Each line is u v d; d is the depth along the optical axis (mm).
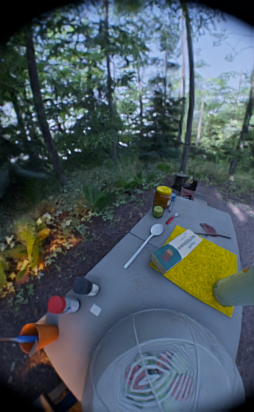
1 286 471
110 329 147
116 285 249
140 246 366
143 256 331
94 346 110
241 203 2057
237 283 130
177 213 521
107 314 180
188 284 232
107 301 209
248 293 96
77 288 164
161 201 635
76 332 130
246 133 2482
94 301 205
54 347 84
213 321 136
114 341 91
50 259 921
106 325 156
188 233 324
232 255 280
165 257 257
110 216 1556
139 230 435
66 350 88
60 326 132
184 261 297
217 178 3502
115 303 206
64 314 161
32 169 1403
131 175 2870
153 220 486
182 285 233
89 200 1898
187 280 243
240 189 2926
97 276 269
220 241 348
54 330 112
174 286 237
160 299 212
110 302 207
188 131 1924
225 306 150
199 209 553
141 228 445
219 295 167
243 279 120
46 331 92
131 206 1994
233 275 159
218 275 234
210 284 218
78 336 123
